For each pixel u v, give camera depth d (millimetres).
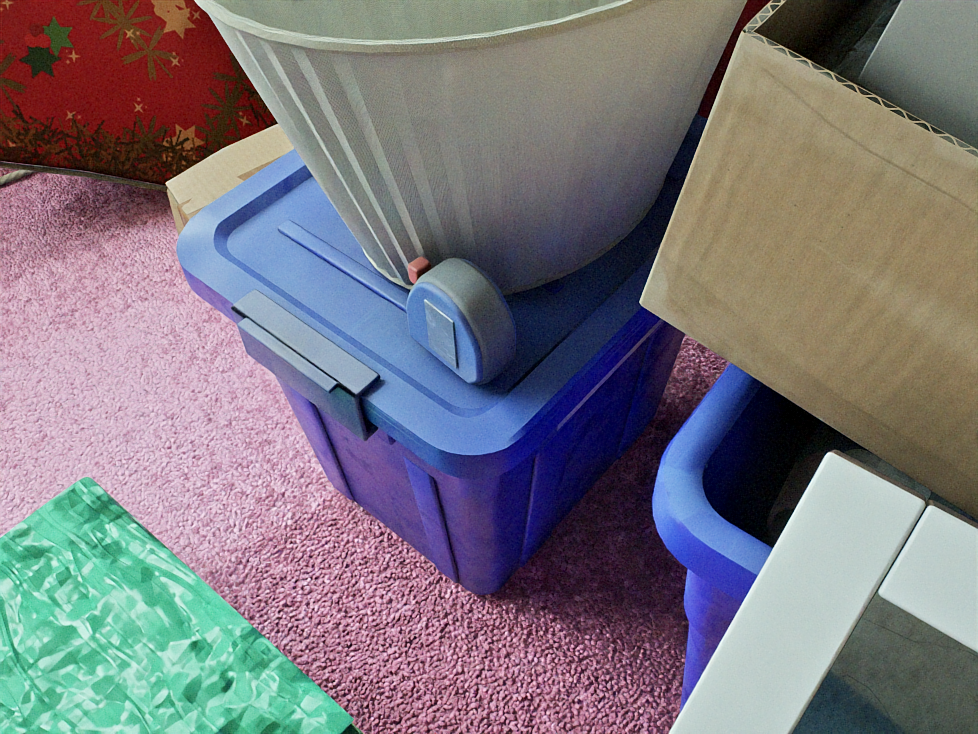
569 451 702
